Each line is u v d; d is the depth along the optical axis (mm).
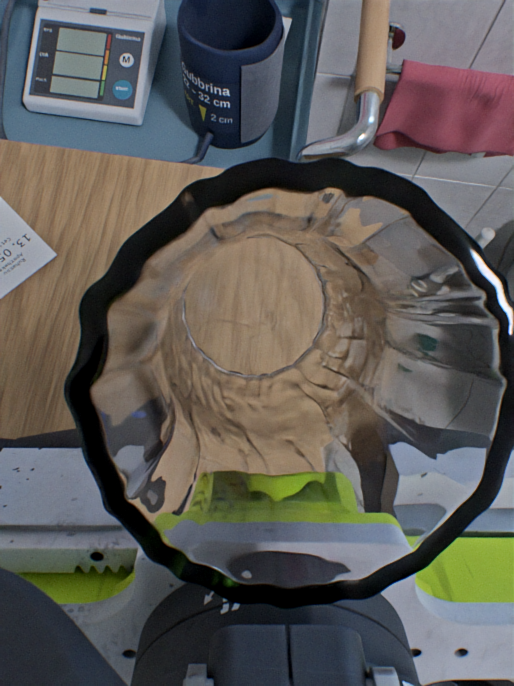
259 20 512
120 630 109
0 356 372
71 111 568
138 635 110
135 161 426
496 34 679
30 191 414
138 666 97
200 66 480
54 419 360
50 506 123
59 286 390
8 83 593
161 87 599
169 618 98
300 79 555
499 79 672
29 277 391
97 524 118
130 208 413
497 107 698
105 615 108
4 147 425
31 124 577
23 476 132
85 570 117
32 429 358
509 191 970
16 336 377
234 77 482
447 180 965
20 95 589
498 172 925
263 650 72
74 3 569
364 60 448
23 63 602
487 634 111
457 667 116
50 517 119
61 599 113
